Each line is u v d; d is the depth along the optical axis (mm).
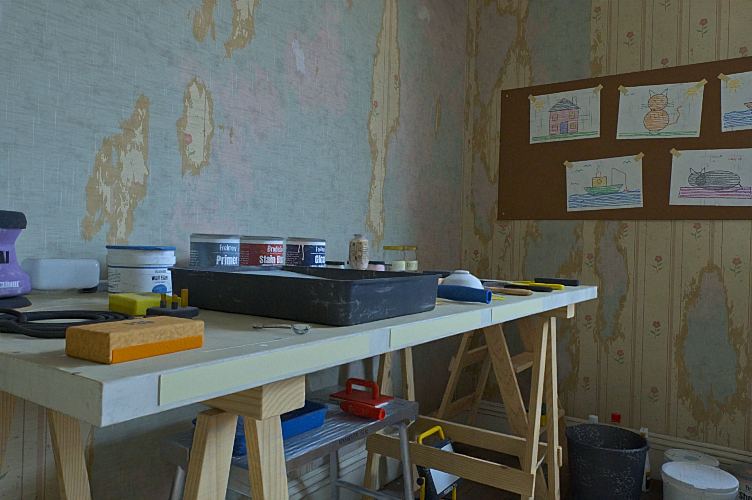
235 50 1462
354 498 1922
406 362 1973
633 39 2298
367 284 772
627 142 2299
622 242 2310
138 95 1236
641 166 2267
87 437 1161
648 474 2105
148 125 1258
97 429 1178
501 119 2608
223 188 1441
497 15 2633
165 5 1286
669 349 2207
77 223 1132
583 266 2396
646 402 2251
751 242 2061
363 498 1798
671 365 2202
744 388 2066
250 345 592
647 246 2257
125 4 1205
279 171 1609
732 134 2094
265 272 1086
